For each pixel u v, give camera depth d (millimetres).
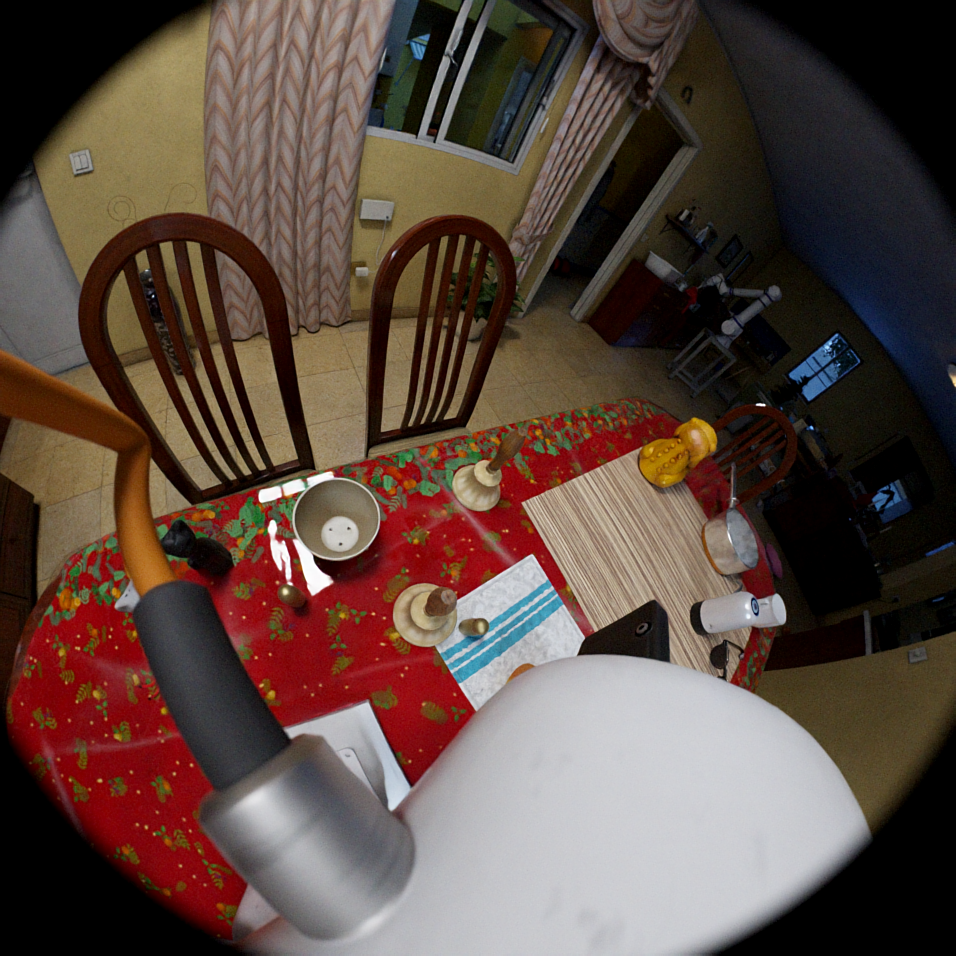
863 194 733
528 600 406
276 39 300
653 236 2126
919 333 1172
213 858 100
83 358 826
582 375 2303
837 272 2132
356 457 1252
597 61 642
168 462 409
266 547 321
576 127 975
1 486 332
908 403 2147
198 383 364
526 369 2046
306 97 552
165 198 577
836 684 664
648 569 519
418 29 1453
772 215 2302
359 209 1116
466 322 616
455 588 386
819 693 704
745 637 520
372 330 518
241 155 624
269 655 261
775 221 2444
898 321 1456
